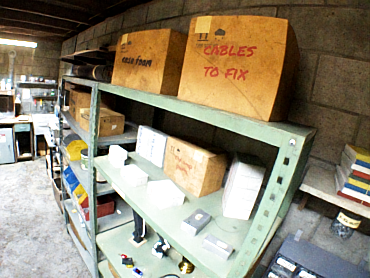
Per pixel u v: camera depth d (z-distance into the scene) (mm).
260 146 793
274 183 322
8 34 2715
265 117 405
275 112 427
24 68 3128
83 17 2004
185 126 1100
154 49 647
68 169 1706
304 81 643
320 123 612
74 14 1912
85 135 1057
